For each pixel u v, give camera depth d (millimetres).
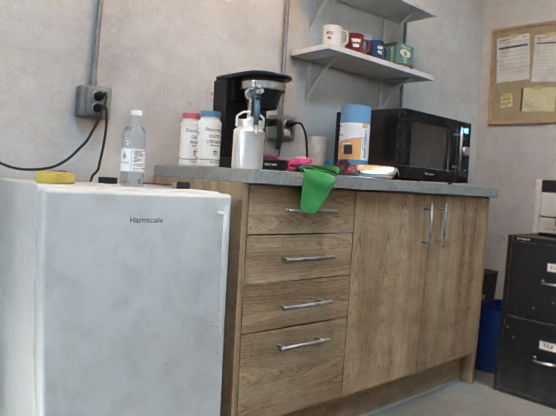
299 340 1672
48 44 1633
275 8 2223
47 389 1158
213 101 1879
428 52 2947
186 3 1948
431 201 2091
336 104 2498
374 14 2632
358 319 1850
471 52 3242
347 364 1829
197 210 1395
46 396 1157
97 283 1227
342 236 1767
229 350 1525
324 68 2282
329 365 1770
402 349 2033
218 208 1437
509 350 2301
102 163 1785
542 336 2190
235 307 1507
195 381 1423
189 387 1411
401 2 2417
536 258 2226
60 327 1173
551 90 2959
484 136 3298
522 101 3094
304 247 1659
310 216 1667
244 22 2126
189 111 1993
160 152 1926
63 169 1698
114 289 1256
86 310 1212
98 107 1657
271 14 2212
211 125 1736
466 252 2288
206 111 1739
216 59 2053
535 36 3031
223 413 1543
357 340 1855
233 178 1529
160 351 1347
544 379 2173
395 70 2431
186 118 1834
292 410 1673
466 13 3184
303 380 1696
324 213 1649
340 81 2505
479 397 2252
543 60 2995
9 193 1390
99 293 1231
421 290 2086
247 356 1540
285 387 1646
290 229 1616
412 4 2446
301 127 2365
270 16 2209
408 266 2018
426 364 2151
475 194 2230
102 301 1237
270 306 1585
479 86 3325
